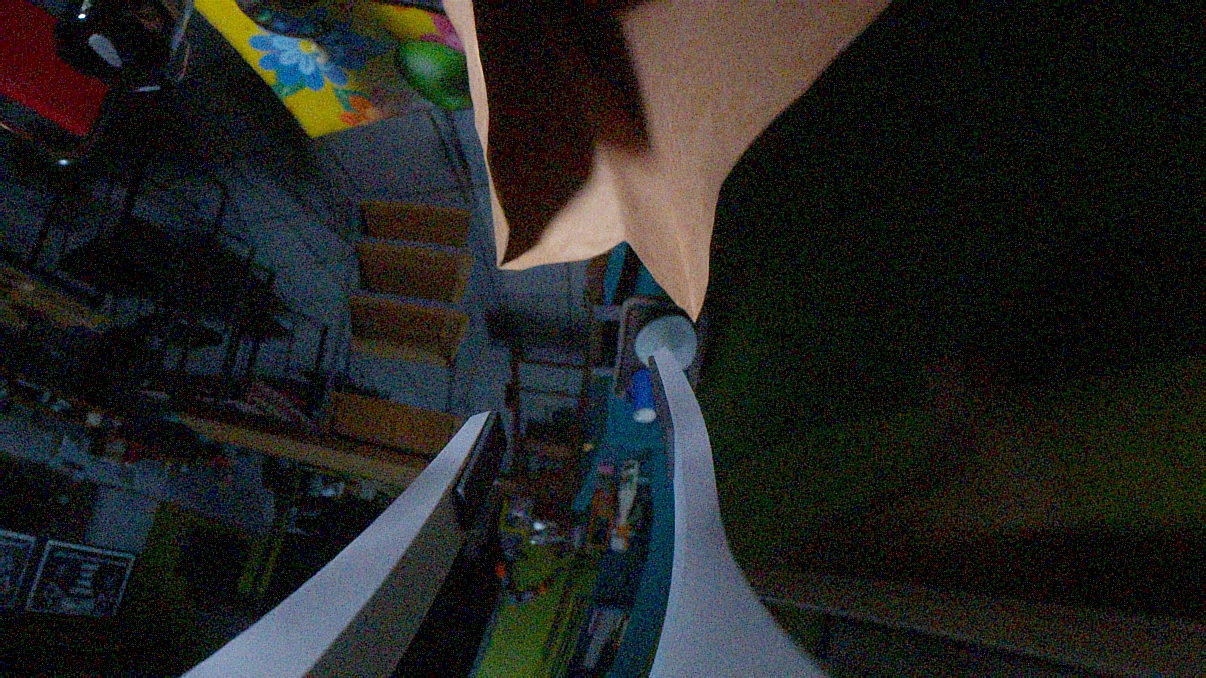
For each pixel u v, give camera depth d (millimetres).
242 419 1549
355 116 462
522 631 3275
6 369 4012
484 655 3566
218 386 2122
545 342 1659
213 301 3058
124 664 7054
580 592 1921
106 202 1850
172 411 1710
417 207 1340
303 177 1568
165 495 8695
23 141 647
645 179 72
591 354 527
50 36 612
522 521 2514
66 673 6167
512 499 2488
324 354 3048
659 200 63
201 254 2492
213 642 6749
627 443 531
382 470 1391
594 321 454
